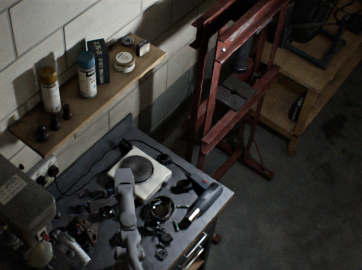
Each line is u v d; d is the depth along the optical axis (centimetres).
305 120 371.9
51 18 196.7
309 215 370.3
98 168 275.3
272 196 378.2
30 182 183.0
